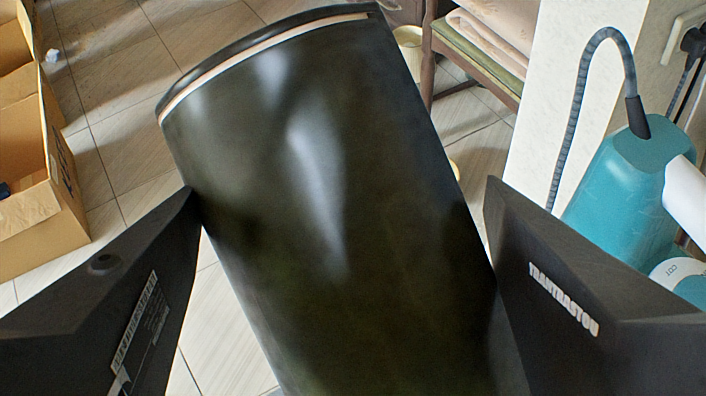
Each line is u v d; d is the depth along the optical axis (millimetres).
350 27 106
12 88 1649
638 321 70
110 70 2102
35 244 1472
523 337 108
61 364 70
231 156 109
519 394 116
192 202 120
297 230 107
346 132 104
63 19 2412
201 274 1501
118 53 2172
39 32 2275
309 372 115
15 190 1728
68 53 2216
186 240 115
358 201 105
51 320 76
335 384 112
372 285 107
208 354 1357
